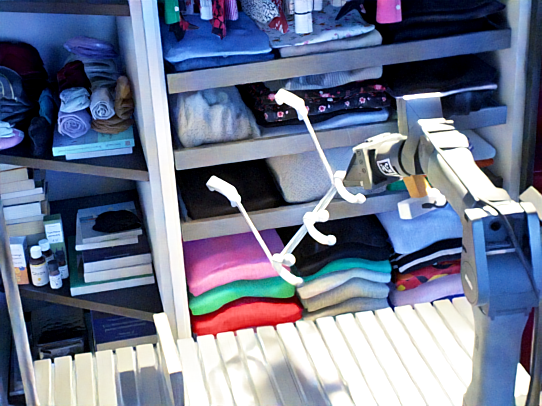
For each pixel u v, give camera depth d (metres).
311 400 1.567
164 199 1.744
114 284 2.018
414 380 1.599
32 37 2.280
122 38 2.090
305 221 1.639
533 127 1.867
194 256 2.081
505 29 1.842
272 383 1.636
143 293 1.996
